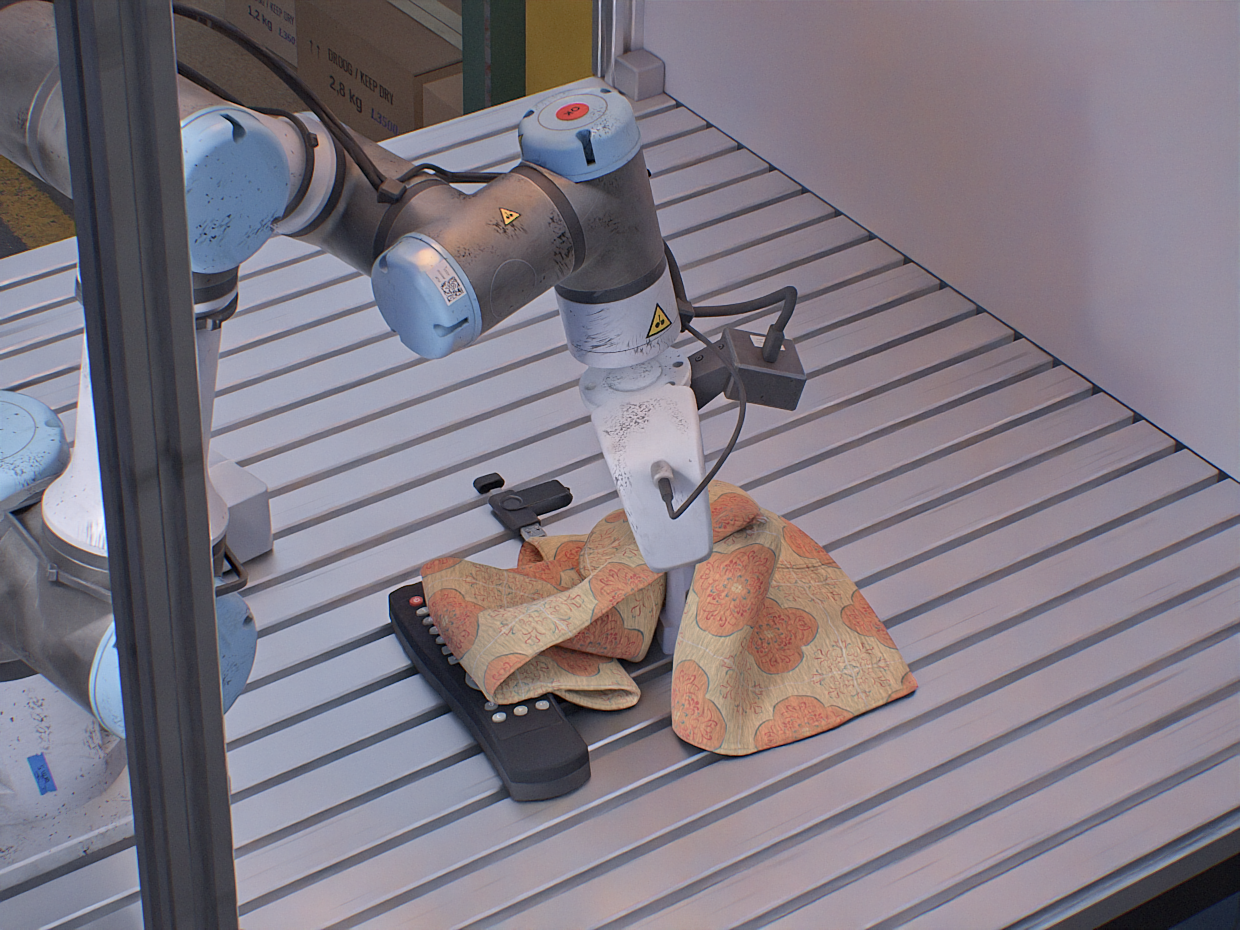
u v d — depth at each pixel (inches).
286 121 61.09
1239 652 68.84
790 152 86.39
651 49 90.90
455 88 132.25
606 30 90.45
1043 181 77.18
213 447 74.96
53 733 61.94
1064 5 74.34
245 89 143.60
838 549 71.87
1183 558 71.81
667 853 62.88
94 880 61.90
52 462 59.49
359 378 77.76
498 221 59.72
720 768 65.16
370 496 73.44
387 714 66.48
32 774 61.93
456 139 88.36
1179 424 75.68
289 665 67.92
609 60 90.85
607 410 63.24
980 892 62.06
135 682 44.83
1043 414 77.37
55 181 54.59
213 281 54.06
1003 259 79.60
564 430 76.33
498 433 75.69
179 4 59.63
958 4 77.83
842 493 74.09
